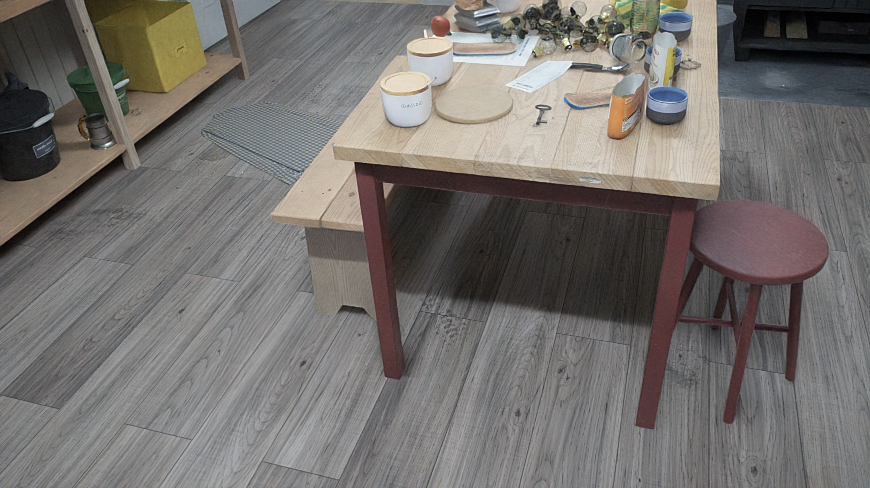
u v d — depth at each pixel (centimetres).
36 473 177.0
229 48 411.6
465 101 161.9
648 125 149.9
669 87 151.2
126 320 222.1
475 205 263.2
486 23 196.9
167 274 240.1
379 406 188.0
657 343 160.0
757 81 333.9
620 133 144.3
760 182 264.4
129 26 344.8
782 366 191.0
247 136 317.4
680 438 174.2
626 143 144.3
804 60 350.0
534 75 173.9
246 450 178.9
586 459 170.9
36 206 257.5
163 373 202.5
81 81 299.2
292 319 217.9
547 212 256.7
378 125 157.3
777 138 290.1
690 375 190.3
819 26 351.1
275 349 207.7
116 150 289.5
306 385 195.6
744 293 215.4
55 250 255.6
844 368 189.1
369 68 375.0
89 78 300.9
